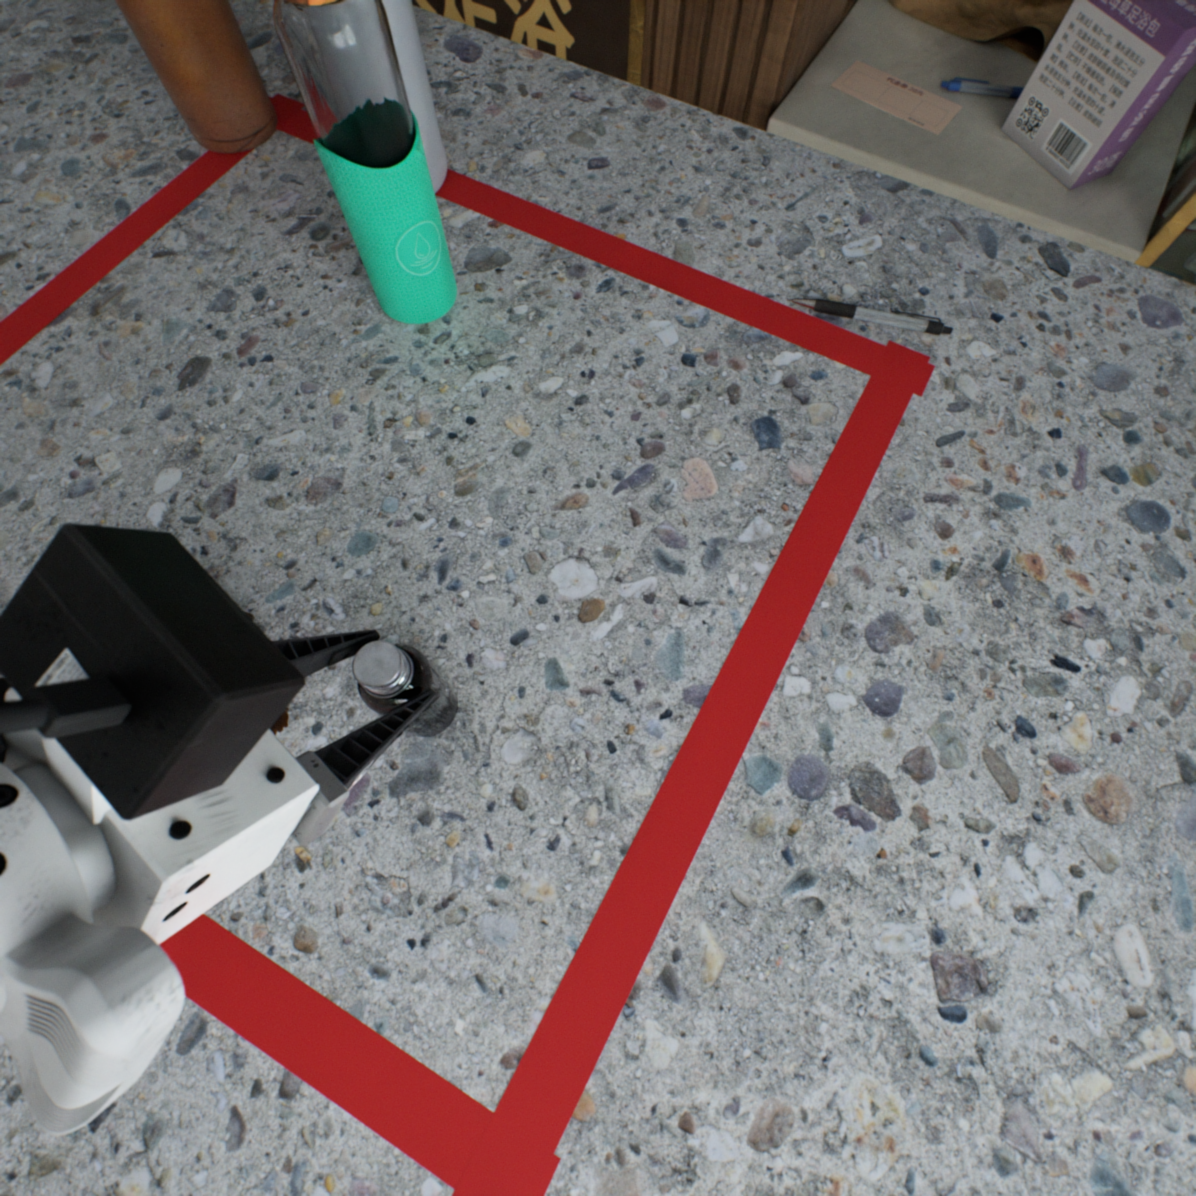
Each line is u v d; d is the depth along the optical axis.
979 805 0.400
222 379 0.519
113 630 0.156
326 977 0.361
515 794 0.400
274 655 0.177
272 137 0.632
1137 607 0.452
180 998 0.163
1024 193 0.710
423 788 0.400
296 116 0.644
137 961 0.158
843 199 0.607
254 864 0.243
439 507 0.476
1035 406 0.518
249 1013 0.354
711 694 0.425
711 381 0.524
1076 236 0.694
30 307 0.545
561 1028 0.353
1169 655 0.439
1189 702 0.427
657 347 0.537
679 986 0.362
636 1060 0.348
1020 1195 0.328
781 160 0.627
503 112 0.650
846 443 0.502
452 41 0.694
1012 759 0.411
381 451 0.494
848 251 0.581
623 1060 0.348
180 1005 0.165
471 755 0.408
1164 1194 0.329
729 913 0.376
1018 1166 0.333
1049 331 0.548
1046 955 0.369
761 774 0.406
